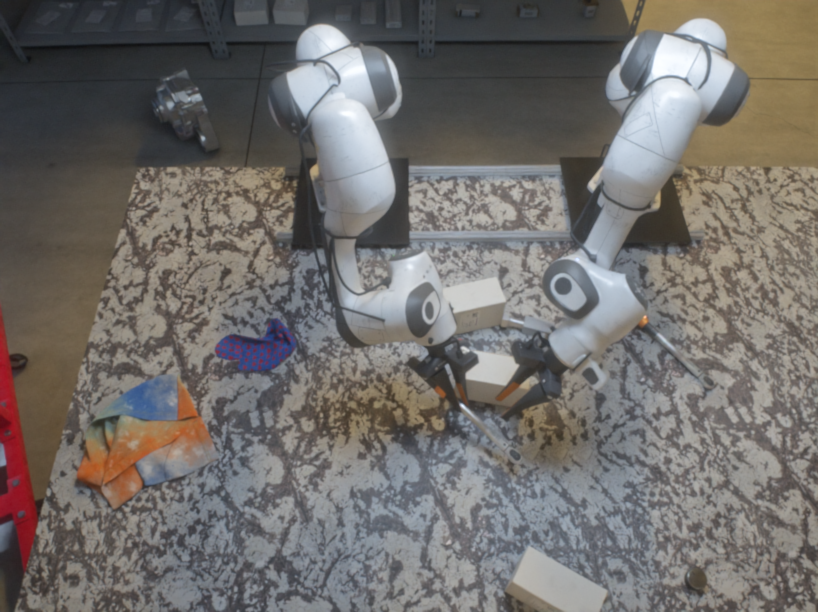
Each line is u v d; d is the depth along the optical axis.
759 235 1.652
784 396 1.412
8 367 2.126
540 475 1.314
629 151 1.031
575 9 3.181
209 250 1.610
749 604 1.186
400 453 1.335
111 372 1.429
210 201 1.695
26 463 1.963
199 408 1.385
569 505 1.282
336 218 1.041
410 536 1.248
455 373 1.280
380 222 1.630
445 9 3.169
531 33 3.074
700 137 2.882
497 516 1.269
